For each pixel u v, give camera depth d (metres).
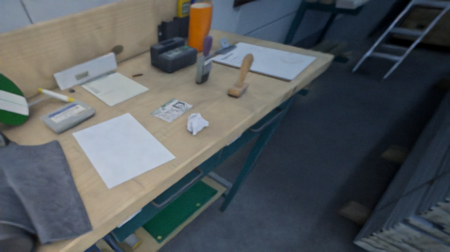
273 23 1.025
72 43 0.469
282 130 1.795
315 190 1.401
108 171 0.326
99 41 0.505
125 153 0.348
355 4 0.904
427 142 1.300
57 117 0.396
